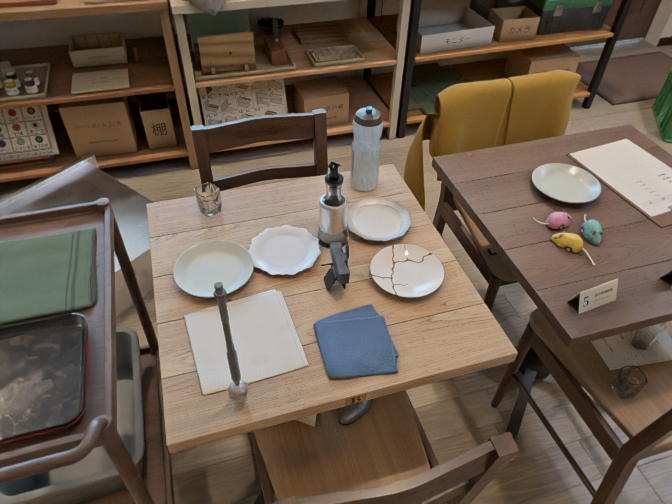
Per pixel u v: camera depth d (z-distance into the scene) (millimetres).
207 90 2632
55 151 2523
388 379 991
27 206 2083
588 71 3531
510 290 2133
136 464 1324
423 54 2659
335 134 2780
